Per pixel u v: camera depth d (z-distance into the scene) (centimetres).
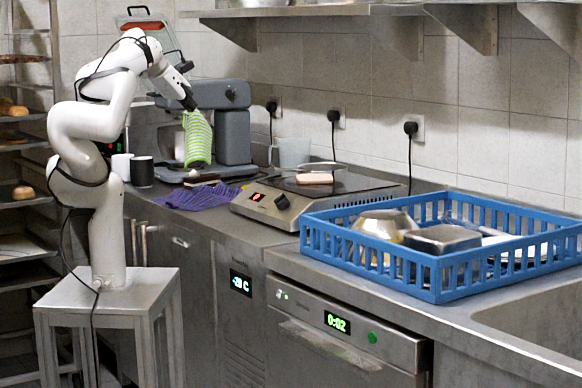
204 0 364.0
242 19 326.3
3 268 336.8
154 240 279.1
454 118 247.7
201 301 255.3
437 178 256.9
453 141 249.3
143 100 365.9
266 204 240.9
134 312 210.8
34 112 321.9
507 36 226.8
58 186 211.1
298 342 201.1
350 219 237.8
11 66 349.5
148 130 330.3
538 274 191.6
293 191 239.6
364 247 201.1
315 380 203.4
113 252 223.2
